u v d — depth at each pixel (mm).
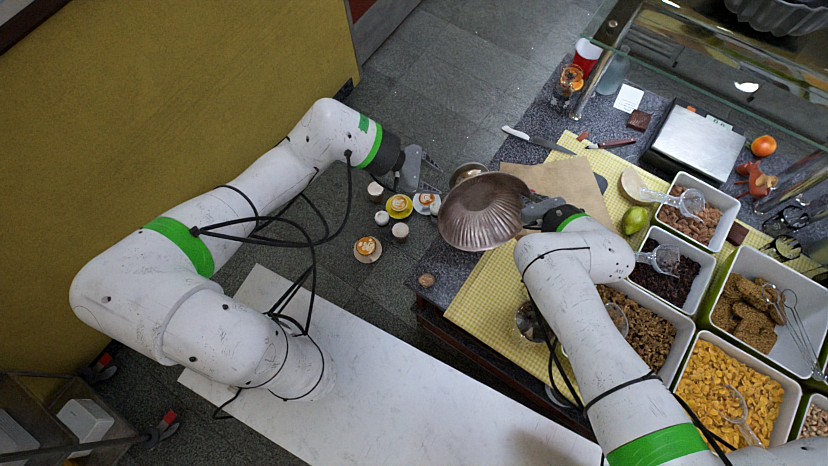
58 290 1599
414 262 2199
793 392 1007
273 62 1922
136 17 1315
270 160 813
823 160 2363
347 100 2583
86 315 544
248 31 1710
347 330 1159
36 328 1604
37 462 1395
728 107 2506
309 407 1090
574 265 712
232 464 1875
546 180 1340
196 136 1773
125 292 532
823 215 1160
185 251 615
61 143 1326
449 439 1055
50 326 1654
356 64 2501
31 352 1642
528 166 1363
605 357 604
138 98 1465
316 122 782
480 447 1047
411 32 2771
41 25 1119
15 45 1094
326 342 1148
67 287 1627
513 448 1045
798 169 1215
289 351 641
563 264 711
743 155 1364
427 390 1098
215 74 1687
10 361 1582
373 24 2525
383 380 1110
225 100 1803
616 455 544
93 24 1224
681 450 505
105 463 1679
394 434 1062
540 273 720
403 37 2757
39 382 1753
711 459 506
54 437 1422
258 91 1940
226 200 704
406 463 1038
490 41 2729
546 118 1432
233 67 1744
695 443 514
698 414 1001
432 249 1271
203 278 583
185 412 1958
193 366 530
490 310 1200
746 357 1032
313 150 819
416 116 2529
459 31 2765
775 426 997
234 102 1852
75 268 1612
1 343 1512
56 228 1461
